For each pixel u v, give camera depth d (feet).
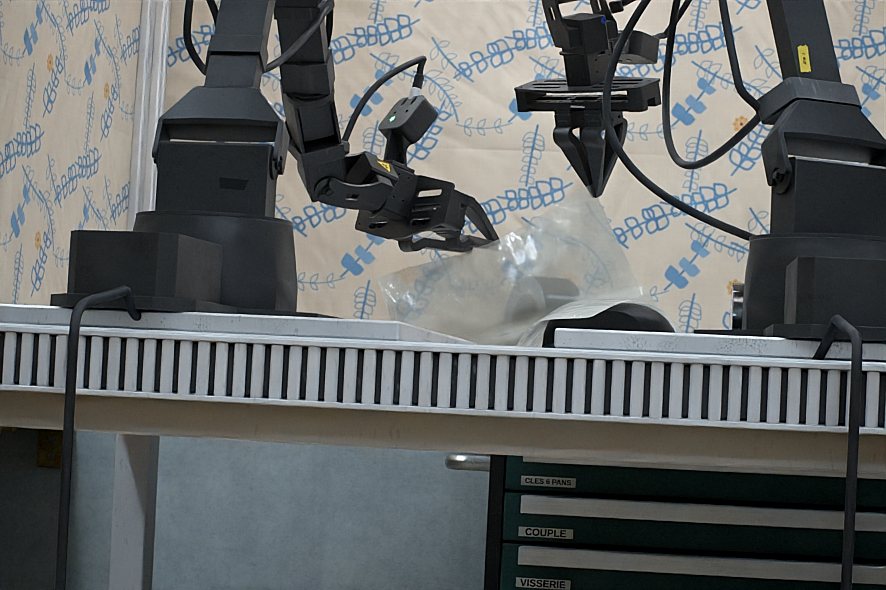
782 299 4.827
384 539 10.851
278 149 5.196
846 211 4.945
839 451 4.351
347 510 10.896
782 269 4.834
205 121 5.261
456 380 4.373
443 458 10.825
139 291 4.616
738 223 7.857
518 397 4.339
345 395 4.400
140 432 4.604
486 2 8.074
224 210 5.188
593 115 6.495
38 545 11.183
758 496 9.010
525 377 4.340
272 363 4.430
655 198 7.916
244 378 4.442
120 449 8.022
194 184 5.204
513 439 4.467
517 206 8.001
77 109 7.518
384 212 6.654
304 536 10.927
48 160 7.242
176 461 11.076
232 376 4.453
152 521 8.081
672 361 4.288
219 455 11.037
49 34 7.188
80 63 7.526
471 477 10.792
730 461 4.387
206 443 11.054
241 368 4.441
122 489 8.010
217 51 5.366
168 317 4.618
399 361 4.395
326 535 10.906
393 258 8.068
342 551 10.886
